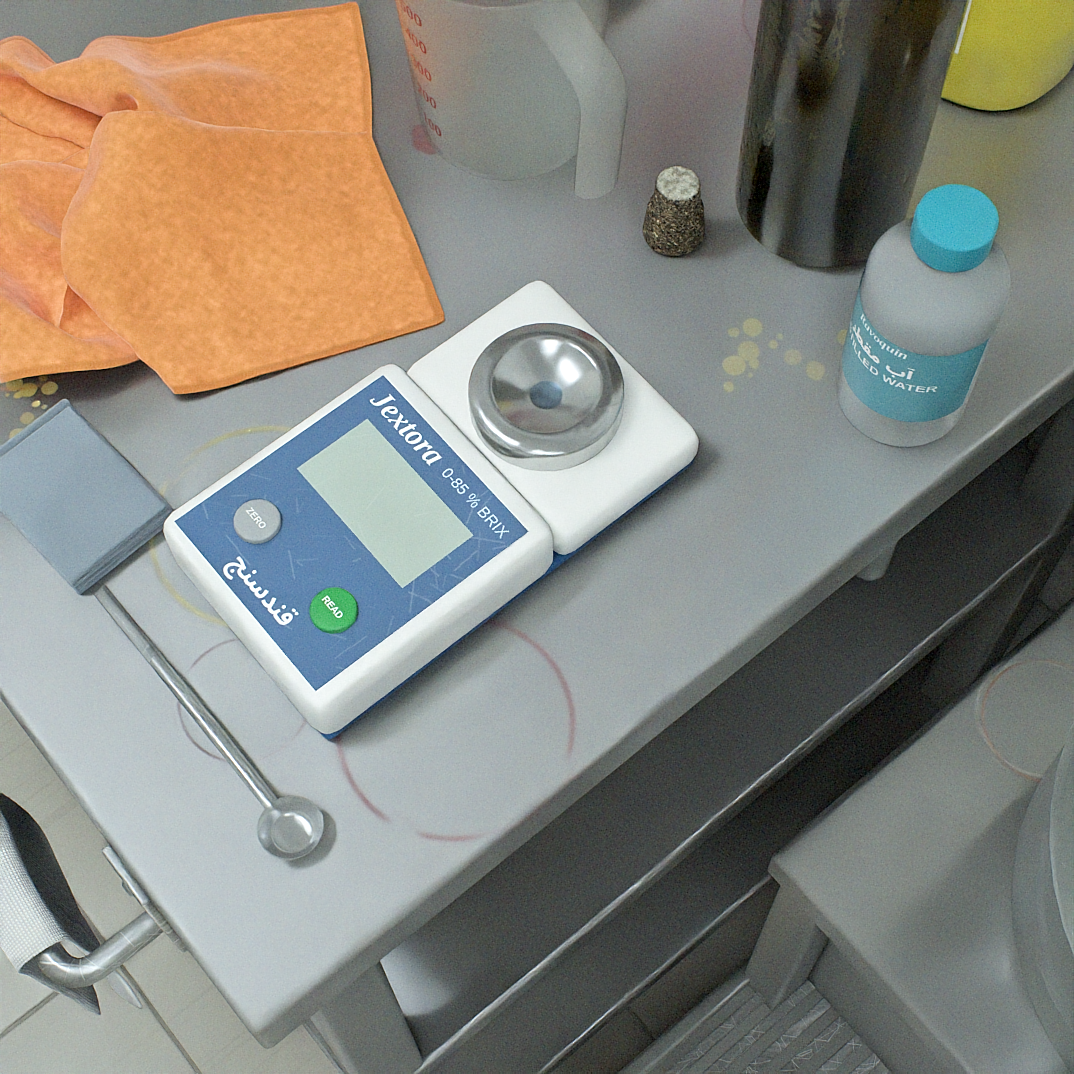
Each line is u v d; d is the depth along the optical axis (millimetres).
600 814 1037
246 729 682
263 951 645
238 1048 1471
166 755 678
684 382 747
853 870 939
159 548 717
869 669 1074
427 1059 978
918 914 929
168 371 741
